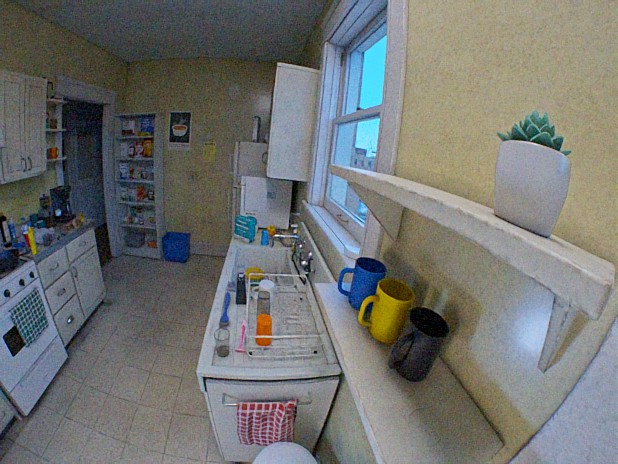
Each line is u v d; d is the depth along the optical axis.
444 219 0.165
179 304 2.230
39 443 0.460
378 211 0.517
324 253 1.188
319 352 0.816
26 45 0.653
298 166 1.634
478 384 0.248
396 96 0.536
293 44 2.175
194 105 2.776
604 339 0.070
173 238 3.198
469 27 0.267
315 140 1.470
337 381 0.779
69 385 0.904
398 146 0.566
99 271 1.721
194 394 1.339
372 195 0.502
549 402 0.117
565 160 0.083
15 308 0.586
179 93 2.678
